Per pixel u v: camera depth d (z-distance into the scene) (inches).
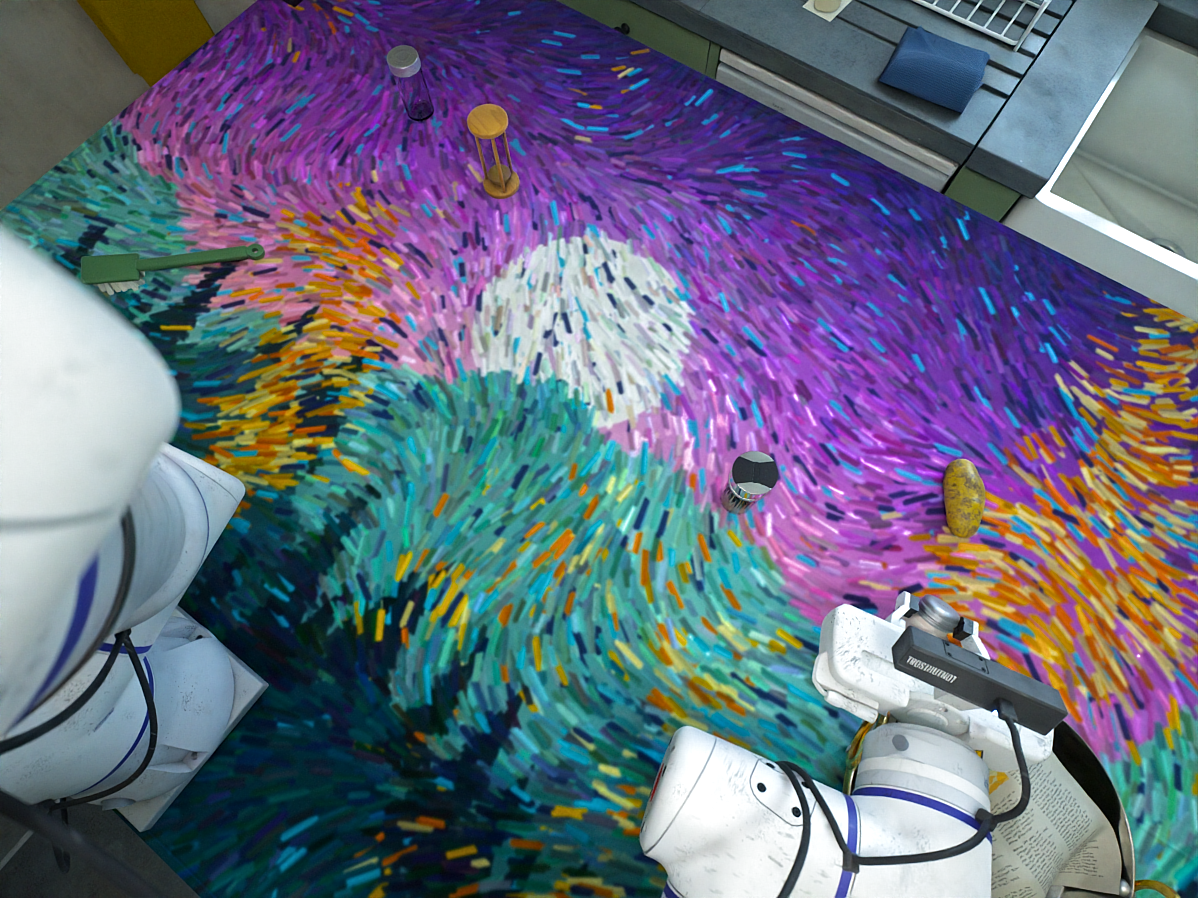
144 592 12.95
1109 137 48.60
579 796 28.01
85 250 37.81
